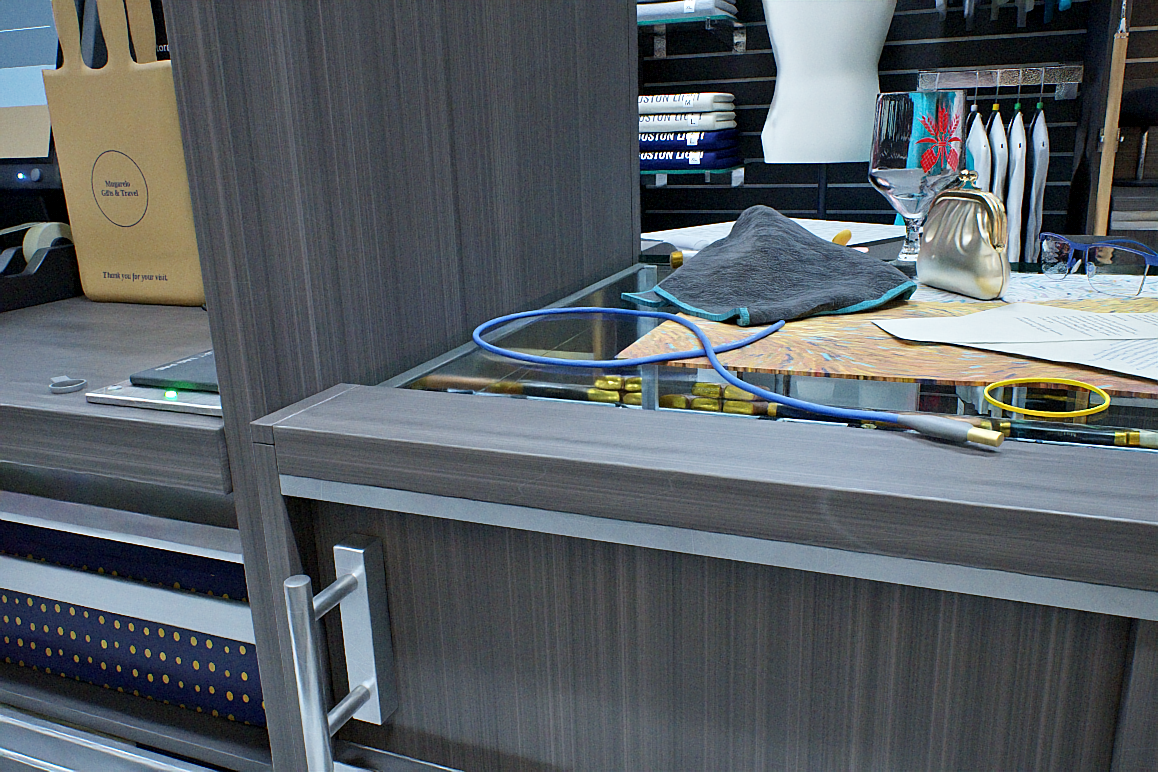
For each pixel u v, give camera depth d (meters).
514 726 0.466
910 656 0.376
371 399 0.485
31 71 0.910
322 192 0.497
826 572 0.360
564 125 0.792
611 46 0.882
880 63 2.527
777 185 2.729
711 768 0.427
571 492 0.393
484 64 0.653
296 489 0.454
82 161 0.823
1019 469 0.359
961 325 0.588
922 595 0.367
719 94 2.458
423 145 0.587
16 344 0.697
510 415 0.449
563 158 0.794
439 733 0.487
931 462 0.370
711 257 0.709
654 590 0.414
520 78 0.707
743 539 0.369
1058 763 0.364
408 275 0.581
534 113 0.735
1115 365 0.487
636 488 0.381
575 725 0.451
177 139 0.781
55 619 0.678
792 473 0.364
